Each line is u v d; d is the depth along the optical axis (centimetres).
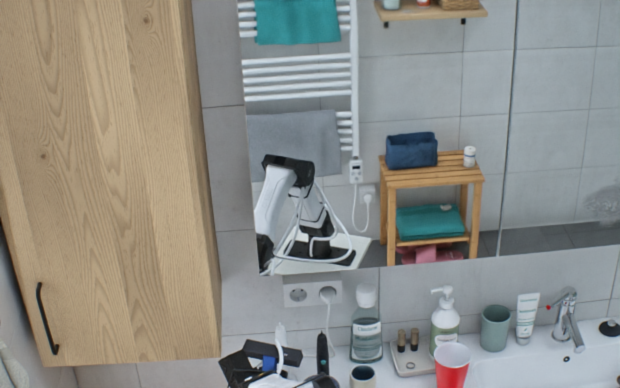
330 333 205.6
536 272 202.0
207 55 166.5
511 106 160.2
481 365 201.3
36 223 152.4
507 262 199.5
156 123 144.4
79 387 208.4
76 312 163.6
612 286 207.1
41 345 167.3
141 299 163.3
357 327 195.7
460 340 207.5
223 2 161.2
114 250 156.9
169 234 156.1
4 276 156.7
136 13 134.1
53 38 134.7
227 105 172.4
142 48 137.2
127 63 138.3
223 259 191.7
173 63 139.1
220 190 182.4
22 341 164.3
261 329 203.2
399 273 198.1
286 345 188.2
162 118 144.1
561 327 202.7
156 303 164.0
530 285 203.9
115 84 140.0
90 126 143.5
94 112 142.2
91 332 166.5
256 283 196.0
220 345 173.5
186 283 162.2
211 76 168.8
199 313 166.2
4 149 144.1
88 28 134.5
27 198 149.5
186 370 207.9
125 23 134.7
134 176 149.3
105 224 153.8
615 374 206.5
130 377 207.8
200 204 153.5
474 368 200.1
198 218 154.9
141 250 157.4
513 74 156.8
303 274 194.5
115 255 157.5
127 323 166.0
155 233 155.8
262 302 199.0
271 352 173.3
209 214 172.4
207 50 165.9
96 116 142.7
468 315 207.0
